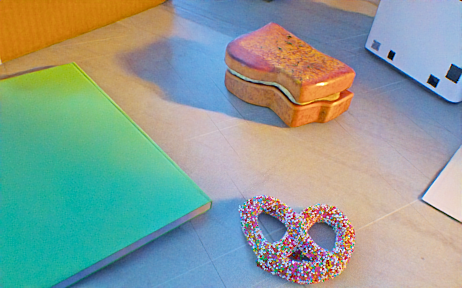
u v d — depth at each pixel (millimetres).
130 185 336
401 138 440
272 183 370
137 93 446
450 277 319
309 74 412
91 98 413
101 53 496
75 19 504
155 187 337
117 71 472
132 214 315
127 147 368
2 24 437
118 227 305
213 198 350
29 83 419
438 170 409
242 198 353
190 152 388
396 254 329
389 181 390
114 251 290
